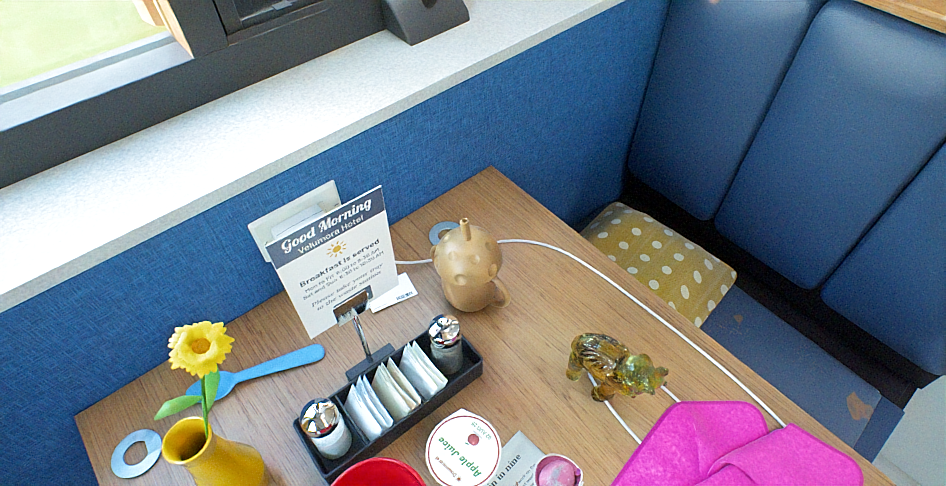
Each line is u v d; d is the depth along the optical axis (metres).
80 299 0.522
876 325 0.910
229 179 0.560
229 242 0.603
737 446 0.567
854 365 1.006
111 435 0.580
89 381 0.587
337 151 0.630
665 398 0.604
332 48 0.715
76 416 0.594
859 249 0.878
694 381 0.617
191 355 0.378
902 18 0.693
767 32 0.801
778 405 0.599
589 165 1.105
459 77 0.694
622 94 1.019
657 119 1.046
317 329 0.498
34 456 0.597
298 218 0.628
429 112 0.695
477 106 0.752
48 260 0.493
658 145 1.076
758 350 0.973
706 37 0.876
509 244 0.748
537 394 0.608
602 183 1.204
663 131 1.047
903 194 0.785
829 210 0.866
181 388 0.614
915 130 0.719
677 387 0.613
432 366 0.588
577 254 0.736
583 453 0.566
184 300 0.608
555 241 0.751
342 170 0.653
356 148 0.647
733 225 1.037
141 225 0.520
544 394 0.608
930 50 0.669
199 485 0.477
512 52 0.734
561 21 0.766
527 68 0.777
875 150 0.766
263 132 0.609
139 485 0.547
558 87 0.860
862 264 0.879
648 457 0.559
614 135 1.100
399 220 0.778
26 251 0.500
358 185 0.687
